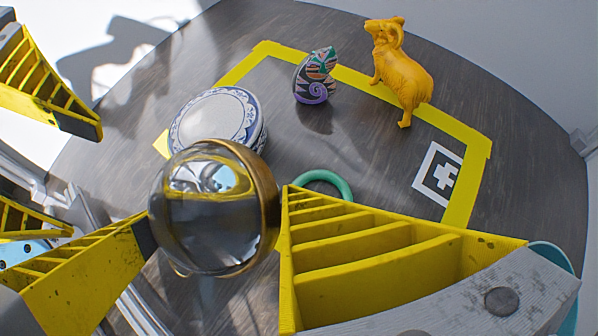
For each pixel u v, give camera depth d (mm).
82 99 423
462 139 303
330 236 50
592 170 205
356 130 331
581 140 225
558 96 252
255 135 292
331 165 310
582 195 210
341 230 50
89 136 73
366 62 396
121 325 229
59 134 397
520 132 294
